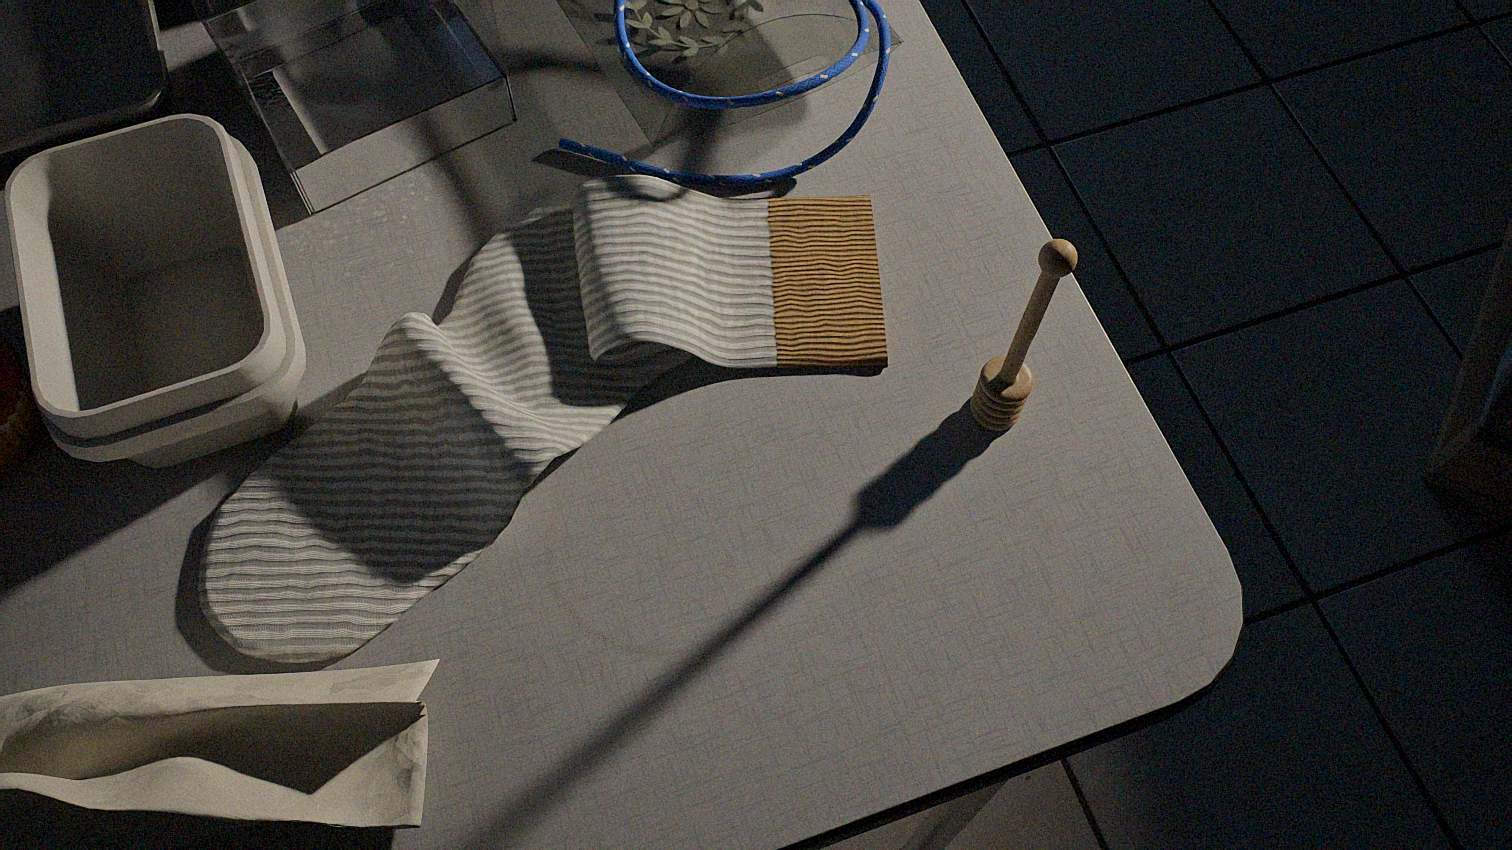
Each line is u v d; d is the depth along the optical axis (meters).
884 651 0.449
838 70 0.514
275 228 0.531
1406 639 1.212
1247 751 1.160
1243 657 1.202
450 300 0.515
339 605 0.449
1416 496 1.283
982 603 0.458
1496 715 1.178
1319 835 1.126
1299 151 1.488
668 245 0.506
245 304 0.510
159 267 0.518
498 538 0.467
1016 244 0.532
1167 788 1.144
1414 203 1.455
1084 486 0.480
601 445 0.486
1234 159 1.482
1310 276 1.406
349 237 0.529
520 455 0.454
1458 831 1.129
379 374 0.484
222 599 0.451
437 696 0.440
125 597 0.455
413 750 0.419
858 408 0.494
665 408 0.493
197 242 0.519
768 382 0.499
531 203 0.539
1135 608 0.458
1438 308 1.388
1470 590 1.236
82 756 0.402
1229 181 1.467
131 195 0.493
